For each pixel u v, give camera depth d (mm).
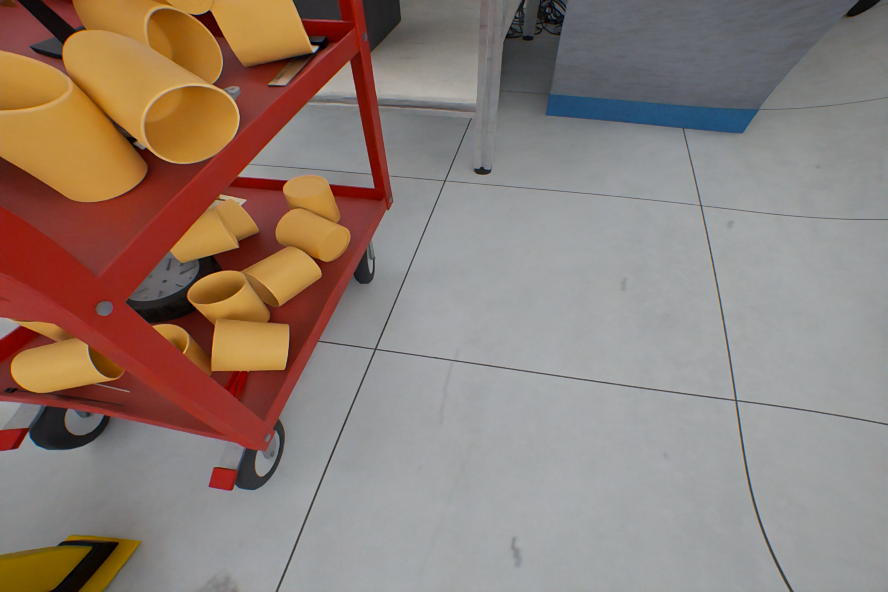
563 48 1197
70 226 364
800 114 1359
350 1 564
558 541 624
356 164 1238
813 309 877
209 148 394
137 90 324
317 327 649
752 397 758
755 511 642
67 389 616
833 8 1087
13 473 711
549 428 734
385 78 1091
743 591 588
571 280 942
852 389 764
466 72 1102
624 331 855
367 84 638
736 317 869
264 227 828
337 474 694
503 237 1033
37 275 245
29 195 392
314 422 751
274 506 664
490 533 634
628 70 1215
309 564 611
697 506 647
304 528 643
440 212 1096
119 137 368
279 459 699
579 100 1321
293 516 654
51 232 359
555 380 791
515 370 806
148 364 340
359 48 590
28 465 716
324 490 679
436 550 621
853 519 643
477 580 594
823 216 1057
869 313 868
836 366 793
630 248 999
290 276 665
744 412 741
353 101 1067
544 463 698
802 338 833
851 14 1676
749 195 1116
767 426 723
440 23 1348
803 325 852
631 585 587
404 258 997
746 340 834
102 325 291
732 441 709
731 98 1230
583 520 641
